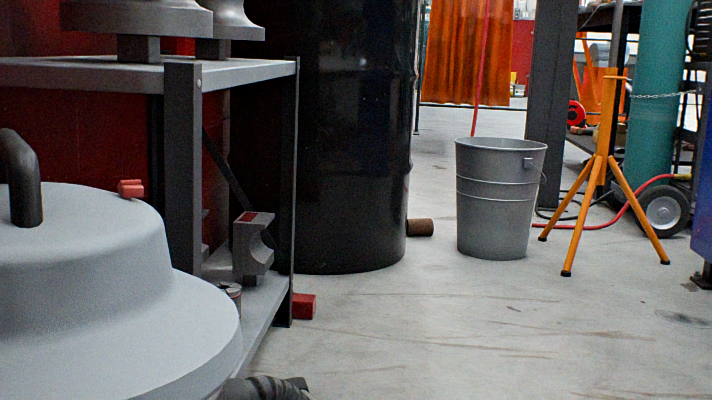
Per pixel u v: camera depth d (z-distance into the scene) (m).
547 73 3.045
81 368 0.496
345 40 1.982
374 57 2.023
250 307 1.490
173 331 0.563
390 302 1.912
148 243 0.579
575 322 1.830
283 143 1.662
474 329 1.753
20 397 0.467
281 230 1.702
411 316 1.819
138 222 0.582
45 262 0.504
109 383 0.495
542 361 1.588
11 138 0.569
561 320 1.840
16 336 0.496
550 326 1.795
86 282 0.521
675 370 1.574
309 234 2.082
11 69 0.864
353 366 1.519
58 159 1.234
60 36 1.215
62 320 0.511
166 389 0.515
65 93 1.245
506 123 6.967
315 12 1.960
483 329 1.756
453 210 3.052
